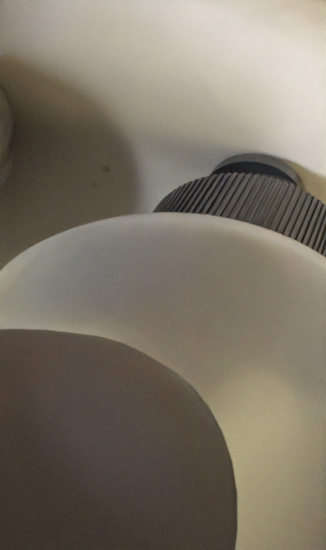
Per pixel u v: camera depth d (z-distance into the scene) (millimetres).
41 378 53
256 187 151
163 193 183
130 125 176
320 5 156
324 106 166
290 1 156
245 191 150
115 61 170
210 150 176
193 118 173
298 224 145
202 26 162
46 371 53
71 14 166
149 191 183
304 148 171
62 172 185
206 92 169
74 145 181
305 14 157
